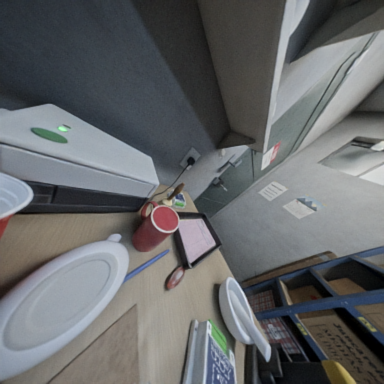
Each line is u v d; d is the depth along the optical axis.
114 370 0.112
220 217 1.757
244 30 0.167
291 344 0.756
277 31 0.143
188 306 0.197
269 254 1.222
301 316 0.767
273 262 1.184
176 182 0.529
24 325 0.079
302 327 0.725
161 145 0.341
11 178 0.095
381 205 0.887
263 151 0.379
